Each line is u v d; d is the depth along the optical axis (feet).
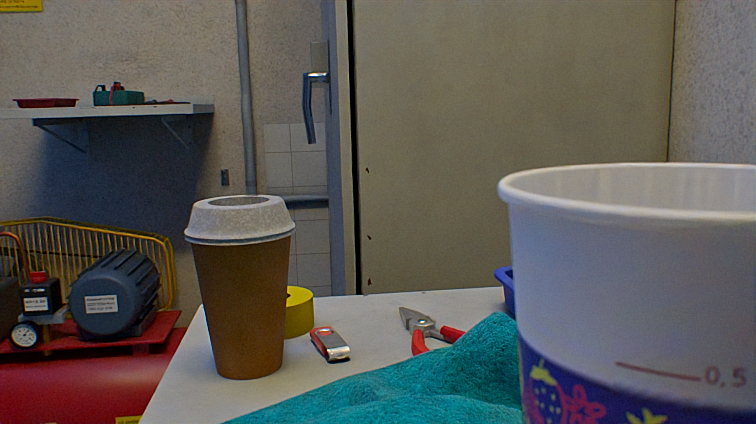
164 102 4.886
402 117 2.329
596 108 2.402
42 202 5.630
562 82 2.370
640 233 0.377
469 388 1.164
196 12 5.493
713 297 0.366
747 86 2.017
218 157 5.725
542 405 0.475
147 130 5.619
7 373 4.740
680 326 0.377
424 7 2.270
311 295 1.737
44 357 4.855
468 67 2.324
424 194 2.388
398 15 2.265
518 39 2.325
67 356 4.868
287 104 5.709
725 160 2.139
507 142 2.388
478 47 2.315
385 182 2.364
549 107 2.382
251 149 5.575
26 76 5.436
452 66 2.317
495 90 2.349
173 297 5.717
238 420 1.208
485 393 1.164
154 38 5.493
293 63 5.653
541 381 0.471
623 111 2.415
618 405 0.412
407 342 1.617
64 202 5.650
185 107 4.540
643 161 2.458
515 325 1.162
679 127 2.394
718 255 0.359
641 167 0.617
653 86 2.410
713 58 2.177
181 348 1.620
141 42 5.487
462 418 1.002
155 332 4.977
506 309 1.849
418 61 2.301
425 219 2.405
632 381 0.402
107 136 5.592
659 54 2.391
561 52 2.350
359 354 1.548
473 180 2.399
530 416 0.502
